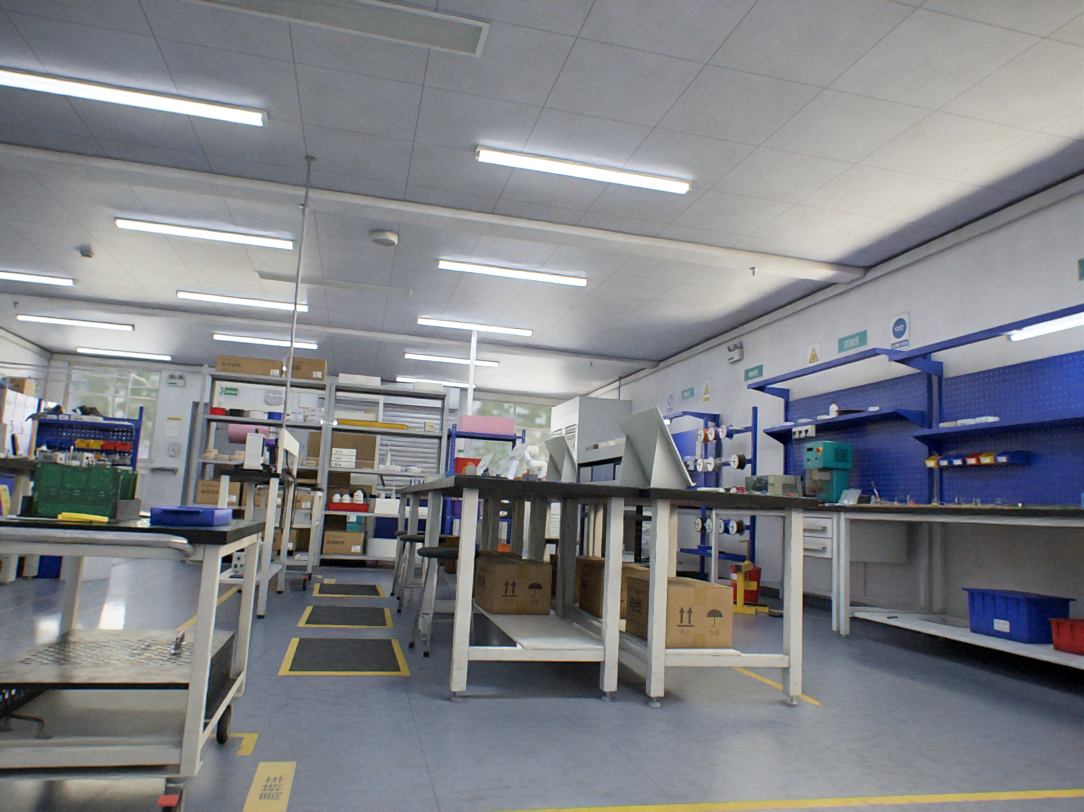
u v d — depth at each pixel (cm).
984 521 368.6
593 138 411.8
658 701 280.6
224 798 169.7
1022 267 454.6
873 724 264.7
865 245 545.9
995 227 474.9
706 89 358.8
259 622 404.9
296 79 369.7
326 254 633.1
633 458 321.5
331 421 763.1
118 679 151.5
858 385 595.6
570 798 181.0
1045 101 353.2
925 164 420.3
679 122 390.1
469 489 273.2
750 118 382.4
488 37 328.3
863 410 566.5
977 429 444.6
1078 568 403.5
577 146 421.8
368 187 492.7
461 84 366.1
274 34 334.6
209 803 166.5
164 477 1200.4
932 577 503.5
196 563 713.0
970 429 446.5
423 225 554.7
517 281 678.9
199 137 436.1
